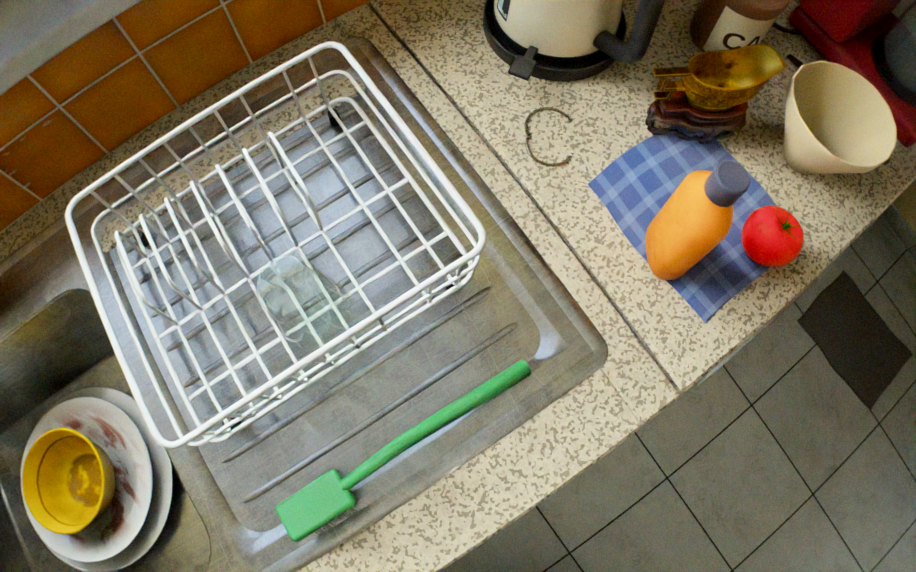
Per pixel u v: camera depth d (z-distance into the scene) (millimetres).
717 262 569
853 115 558
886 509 1301
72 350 645
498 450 514
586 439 517
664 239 514
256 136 616
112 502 639
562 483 504
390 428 524
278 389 511
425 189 599
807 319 1468
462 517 495
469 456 509
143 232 569
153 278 569
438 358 544
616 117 624
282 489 505
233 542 483
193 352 545
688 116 585
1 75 414
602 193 592
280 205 594
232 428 505
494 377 517
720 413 1397
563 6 541
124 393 672
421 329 551
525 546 1302
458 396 533
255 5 575
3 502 636
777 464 1352
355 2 665
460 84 636
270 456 514
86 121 552
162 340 548
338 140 618
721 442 1374
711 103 544
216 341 522
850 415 1387
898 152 619
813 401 1402
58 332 600
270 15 601
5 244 578
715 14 597
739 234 579
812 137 502
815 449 1361
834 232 582
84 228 581
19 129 495
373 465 470
